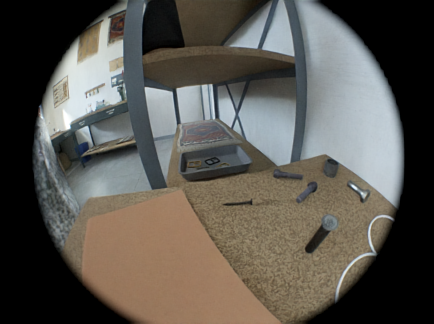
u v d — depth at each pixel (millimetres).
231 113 833
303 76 228
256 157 499
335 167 155
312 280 58
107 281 53
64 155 1601
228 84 770
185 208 141
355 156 160
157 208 140
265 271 77
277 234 107
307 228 104
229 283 68
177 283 68
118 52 1480
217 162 474
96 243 84
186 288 65
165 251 93
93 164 1753
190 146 625
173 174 436
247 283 70
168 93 2109
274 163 451
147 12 122
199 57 196
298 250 87
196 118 2422
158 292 58
